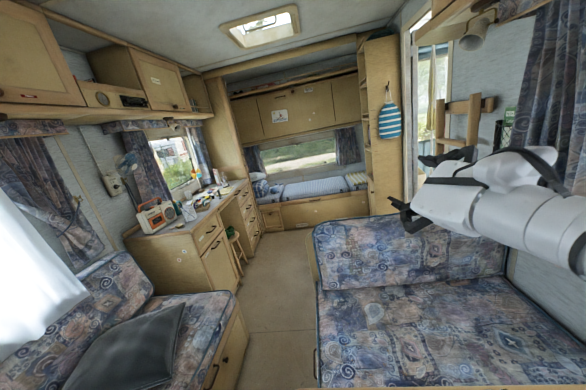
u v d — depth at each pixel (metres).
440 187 0.332
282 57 2.071
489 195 0.256
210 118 2.353
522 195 0.231
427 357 0.759
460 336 0.801
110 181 1.353
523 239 0.225
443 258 1.003
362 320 0.937
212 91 2.256
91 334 0.959
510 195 0.239
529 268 0.890
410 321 0.888
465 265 1.006
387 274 1.054
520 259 0.927
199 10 1.153
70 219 1.093
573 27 0.533
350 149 2.975
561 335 0.749
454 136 1.242
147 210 1.378
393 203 0.422
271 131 2.901
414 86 1.787
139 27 1.195
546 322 0.796
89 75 1.359
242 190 2.323
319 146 11.163
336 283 1.107
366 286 1.097
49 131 0.957
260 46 1.772
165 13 1.119
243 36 1.716
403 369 0.746
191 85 2.225
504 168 0.230
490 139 0.989
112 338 0.928
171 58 1.699
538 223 0.210
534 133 0.661
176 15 1.155
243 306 1.732
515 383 0.654
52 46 0.916
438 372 0.713
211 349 0.969
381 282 1.077
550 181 0.216
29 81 0.829
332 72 2.541
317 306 1.063
